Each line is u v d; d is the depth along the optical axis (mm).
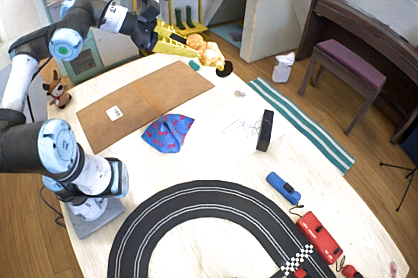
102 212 568
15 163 212
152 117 810
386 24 1215
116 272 474
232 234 557
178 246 536
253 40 1882
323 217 573
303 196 619
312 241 511
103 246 523
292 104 1638
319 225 531
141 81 947
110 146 733
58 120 236
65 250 955
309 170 675
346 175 1255
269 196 624
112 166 443
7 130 219
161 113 822
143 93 895
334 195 615
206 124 792
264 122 719
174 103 855
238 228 567
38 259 886
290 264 489
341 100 1712
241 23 2445
